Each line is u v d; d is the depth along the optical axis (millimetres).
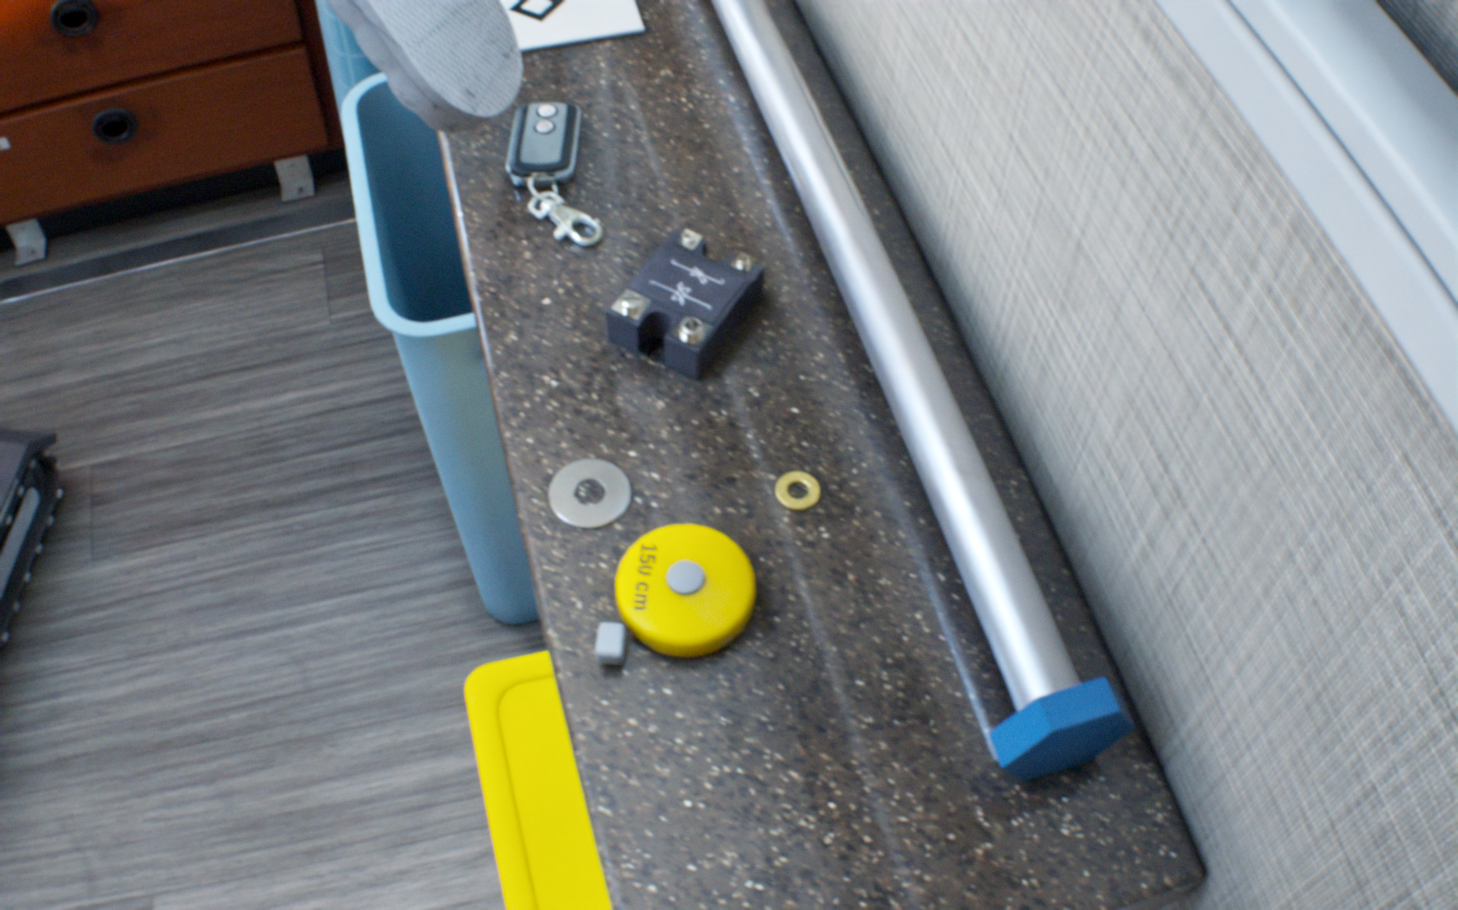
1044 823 468
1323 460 349
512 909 1143
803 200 607
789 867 457
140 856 1382
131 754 1451
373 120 1294
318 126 1809
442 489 1671
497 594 1501
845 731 487
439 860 1402
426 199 1406
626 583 504
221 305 1835
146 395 1742
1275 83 263
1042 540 535
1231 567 410
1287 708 390
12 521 1606
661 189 641
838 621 513
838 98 682
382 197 1355
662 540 515
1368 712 347
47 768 1433
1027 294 523
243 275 1868
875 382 578
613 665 499
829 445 559
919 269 616
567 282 606
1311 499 358
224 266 1877
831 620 513
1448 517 299
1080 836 465
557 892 1157
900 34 592
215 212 1940
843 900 451
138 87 1660
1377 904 354
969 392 576
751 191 642
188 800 1424
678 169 649
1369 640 341
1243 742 421
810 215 600
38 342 1792
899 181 639
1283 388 361
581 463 548
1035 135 482
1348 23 258
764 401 571
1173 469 435
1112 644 511
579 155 653
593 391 571
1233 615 414
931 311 602
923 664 503
